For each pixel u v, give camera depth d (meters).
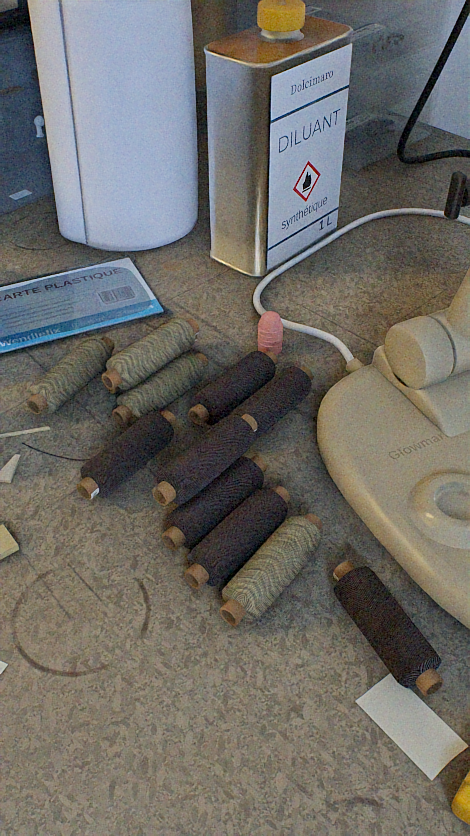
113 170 0.638
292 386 0.527
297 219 0.653
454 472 0.463
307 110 0.597
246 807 0.352
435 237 0.705
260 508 0.448
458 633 0.415
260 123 0.572
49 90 0.614
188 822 0.347
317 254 0.685
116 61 0.582
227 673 0.399
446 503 0.444
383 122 0.843
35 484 0.493
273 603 0.429
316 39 0.579
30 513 0.476
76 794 0.356
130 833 0.344
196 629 0.418
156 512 0.476
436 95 0.881
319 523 0.450
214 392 0.519
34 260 0.680
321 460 0.507
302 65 0.569
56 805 0.352
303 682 0.396
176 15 0.588
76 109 0.612
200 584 0.423
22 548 0.457
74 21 0.566
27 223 0.726
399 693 0.390
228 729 0.378
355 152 0.830
